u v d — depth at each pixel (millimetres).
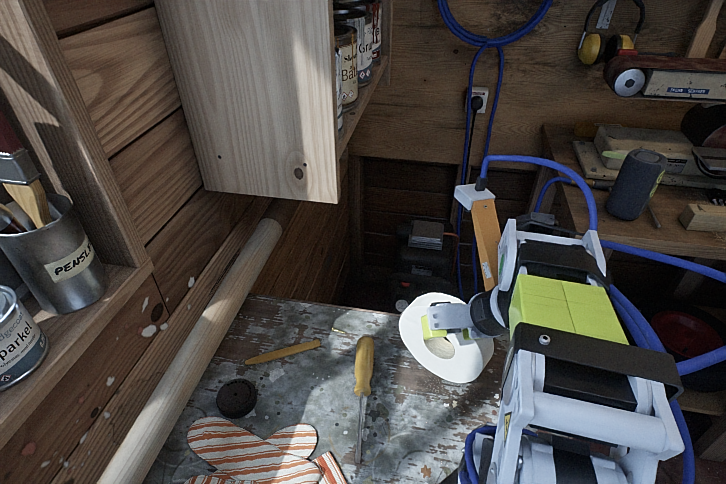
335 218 1612
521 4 1255
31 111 418
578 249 374
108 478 420
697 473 1413
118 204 488
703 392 1419
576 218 1020
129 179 511
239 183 654
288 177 629
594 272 353
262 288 970
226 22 510
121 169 496
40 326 463
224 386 656
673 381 242
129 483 425
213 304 594
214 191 709
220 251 756
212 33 521
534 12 1261
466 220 1887
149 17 510
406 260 1479
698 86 1019
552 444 262
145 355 584
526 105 1427
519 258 373
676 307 1601
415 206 1889
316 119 563
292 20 494
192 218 654
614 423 224
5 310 393
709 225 963
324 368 702
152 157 547
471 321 528
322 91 538
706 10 1119
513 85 1396
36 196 432
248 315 792
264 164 623
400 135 1580
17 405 393
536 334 271
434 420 630
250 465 577
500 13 1279
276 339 749
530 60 1341
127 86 488
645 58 1068
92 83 440
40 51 376
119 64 472
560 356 257
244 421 632
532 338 268
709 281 1829
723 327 1523
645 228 987
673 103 1336
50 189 479
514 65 1359
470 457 384
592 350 260
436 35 1350
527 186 1725
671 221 1007
